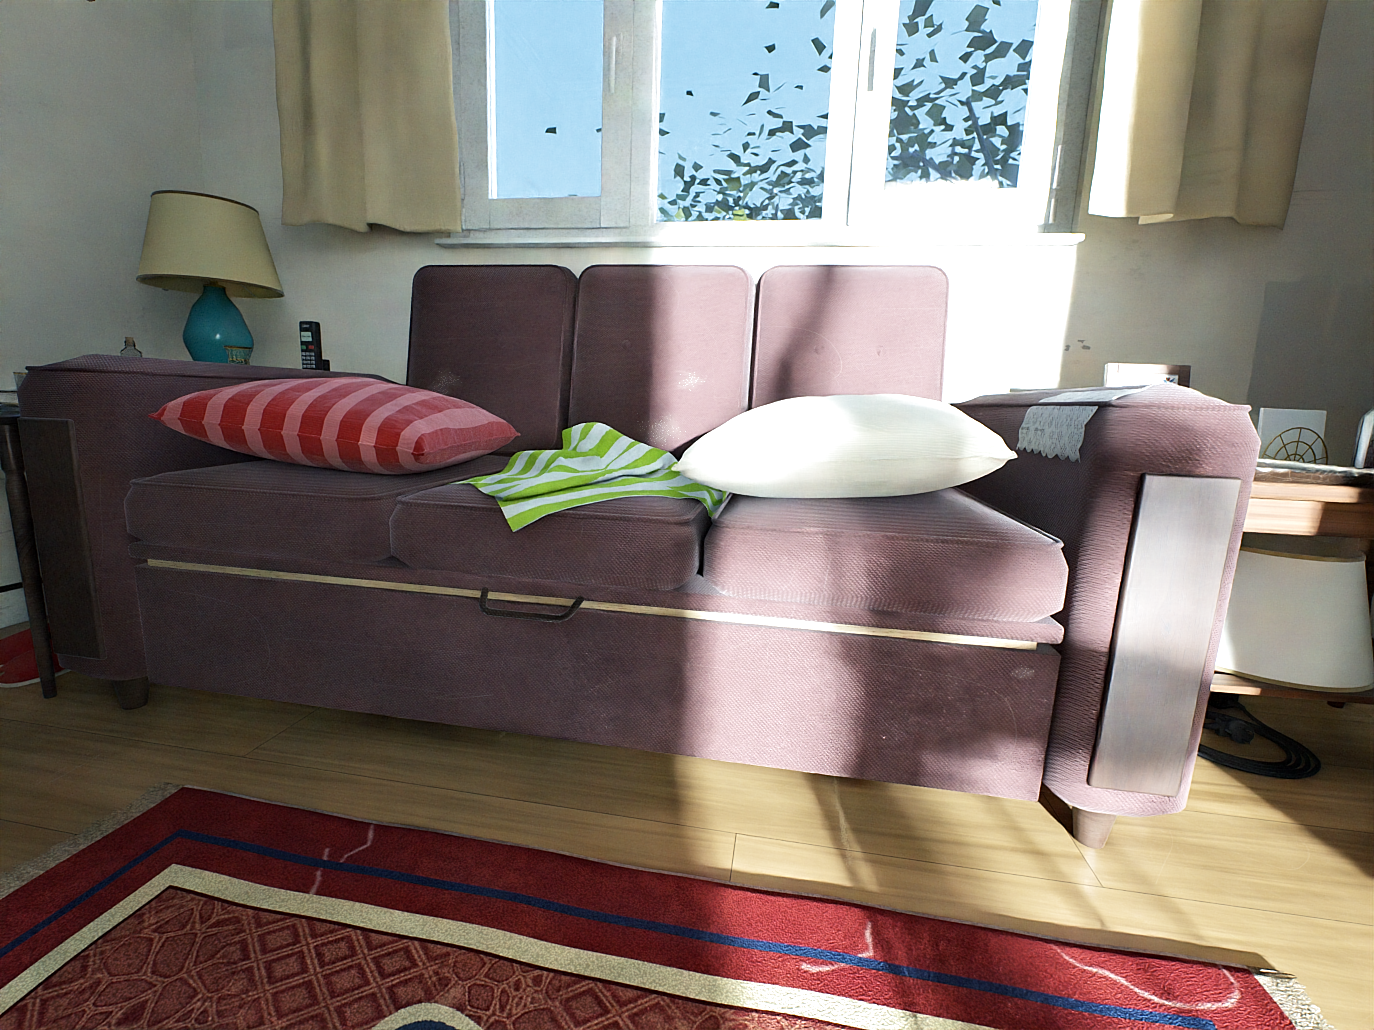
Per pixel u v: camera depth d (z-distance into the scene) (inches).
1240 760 39.94
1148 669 27.60
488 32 62.98
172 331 68.06
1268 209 50.22
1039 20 54.67
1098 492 27.85
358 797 33.68
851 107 58.74
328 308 70.41
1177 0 47.11
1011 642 29.83
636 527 31.41
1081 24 54.41
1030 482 35.09
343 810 32.58
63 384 35.76
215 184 70.21
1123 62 49.39
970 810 34.50
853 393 54.61
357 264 68.88
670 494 35.50
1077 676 29.09
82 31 57.46
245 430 35.93
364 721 41.46
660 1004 22.48
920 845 31.57
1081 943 25.69
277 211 69.46
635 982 23.30
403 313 68.93
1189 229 54.67
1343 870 30.66
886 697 31.38
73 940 24.02
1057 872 29.99
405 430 35.69
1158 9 48.03
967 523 30.30
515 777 36.01
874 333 54.43
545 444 60.91
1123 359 57.35
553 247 64.80
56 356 57.38
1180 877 29.90
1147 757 28.27
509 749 38.85
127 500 36.48
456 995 22.51
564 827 31.96
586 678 34.16
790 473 31.97
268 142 68.24
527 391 60.35
